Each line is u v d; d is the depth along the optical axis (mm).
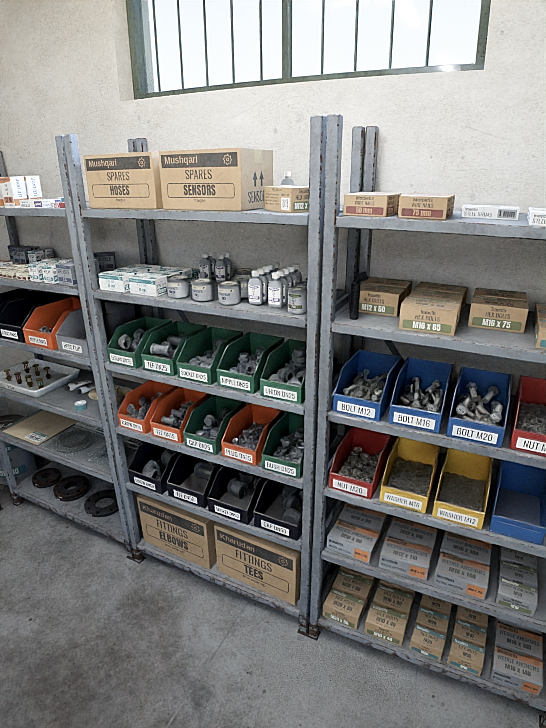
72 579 2198
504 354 1162
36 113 2076
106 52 1802
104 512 2446
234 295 1516
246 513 1826
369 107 1460
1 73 2084
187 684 1731
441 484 1593
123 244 2127
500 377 1428
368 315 1413
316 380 1455
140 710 1636
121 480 2106
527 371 1540
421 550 1632
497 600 1474
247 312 1465
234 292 1512
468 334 1248
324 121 1166
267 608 2054
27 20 1911
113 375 2491
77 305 2263
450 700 1655
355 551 1666
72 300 2266
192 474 2156
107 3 1720
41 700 1657
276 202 1367
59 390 2317
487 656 1692
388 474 1591
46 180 2198
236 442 1773
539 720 1564
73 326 2042
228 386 1635
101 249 2199
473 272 1505
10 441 2448
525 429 1260
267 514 1902
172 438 1866
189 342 1746
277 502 1970
